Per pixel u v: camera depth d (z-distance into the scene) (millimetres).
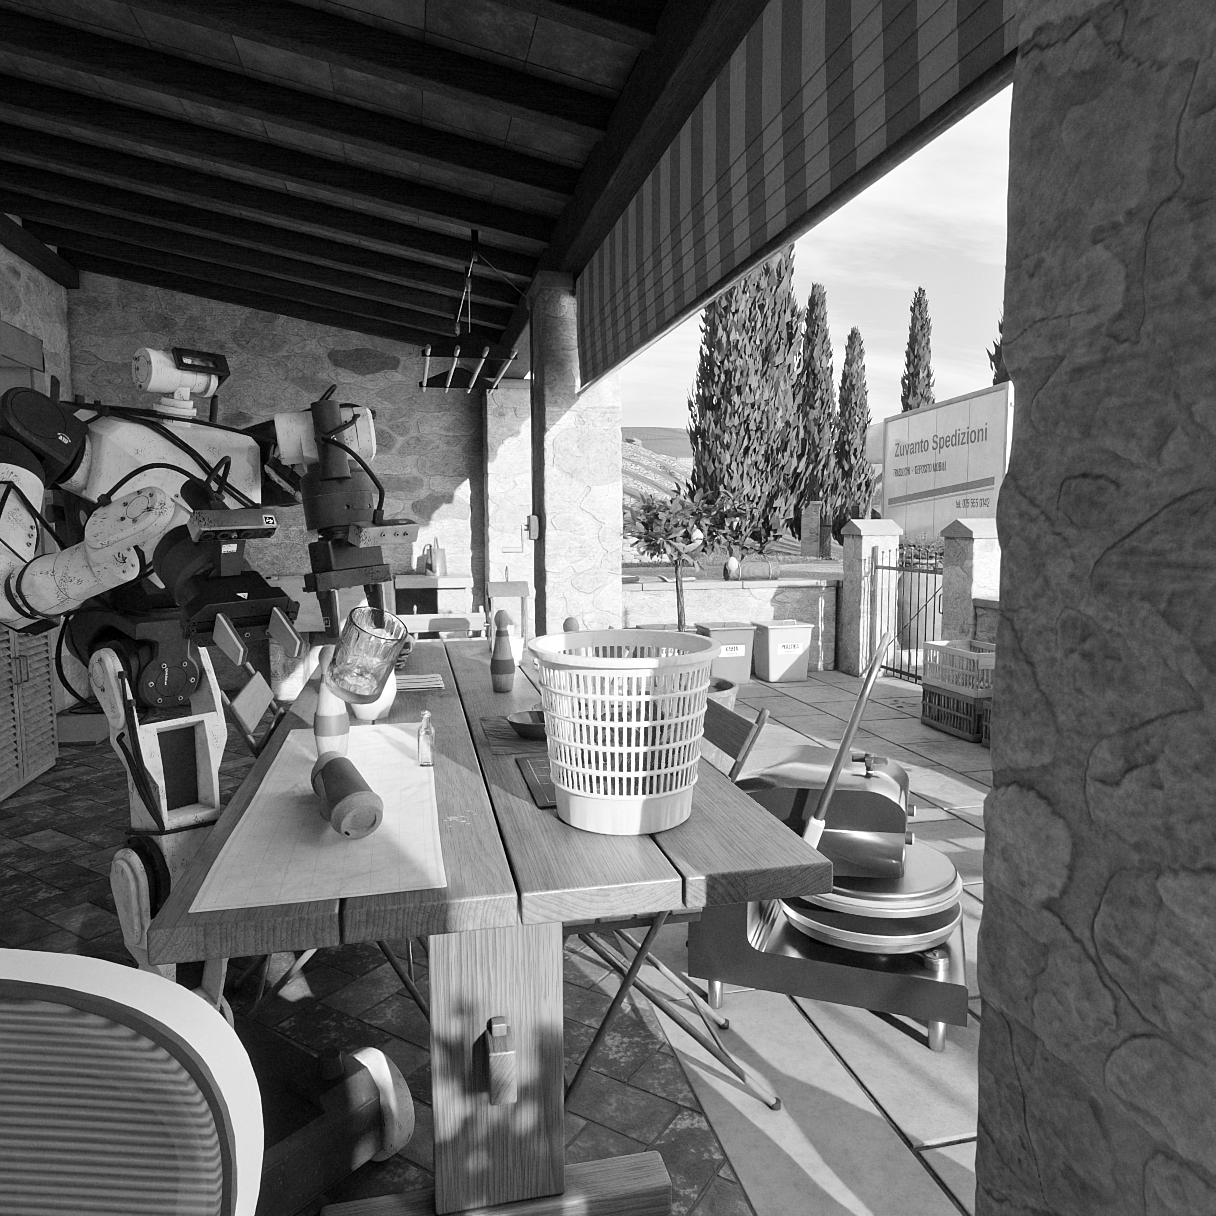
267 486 1558
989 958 882
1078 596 766
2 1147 399
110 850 3251
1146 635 692
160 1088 397
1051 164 774
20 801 3832
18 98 3292
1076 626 769
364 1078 1593
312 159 3541
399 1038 2061
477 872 1143
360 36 2523
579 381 3697
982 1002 901
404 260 4704
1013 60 1017
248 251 5034
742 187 1848
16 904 2787
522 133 3031
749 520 27332
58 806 3763
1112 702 730
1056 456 793
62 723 5259
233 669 6393
